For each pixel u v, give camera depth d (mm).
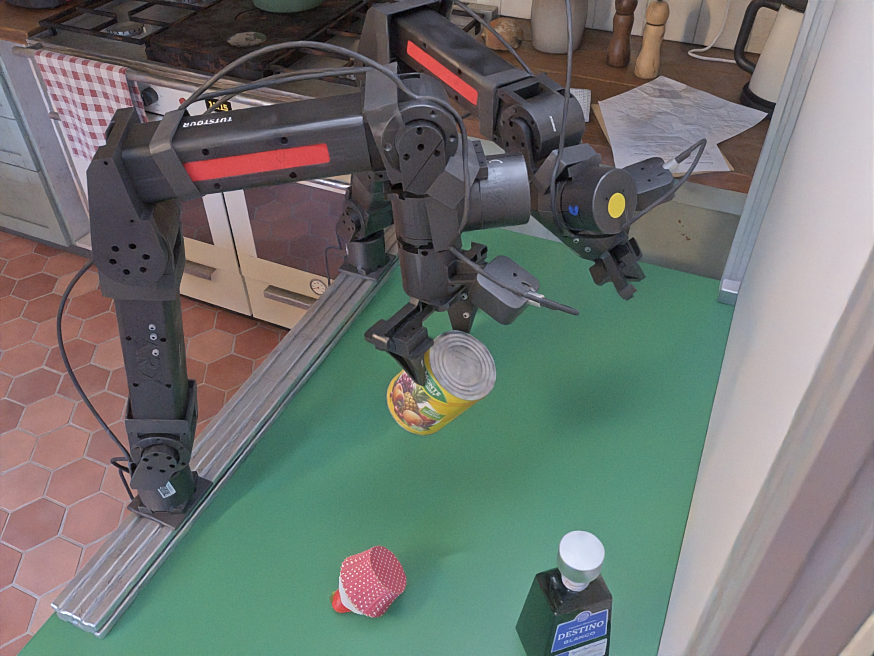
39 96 2327
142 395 726
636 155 1465
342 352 1100
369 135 573
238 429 952
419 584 823
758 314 732
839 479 163
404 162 575
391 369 1073
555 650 708
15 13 2085
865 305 155
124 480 917
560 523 880
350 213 1093
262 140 563
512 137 731
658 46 1692
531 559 845
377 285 1198
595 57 1832
